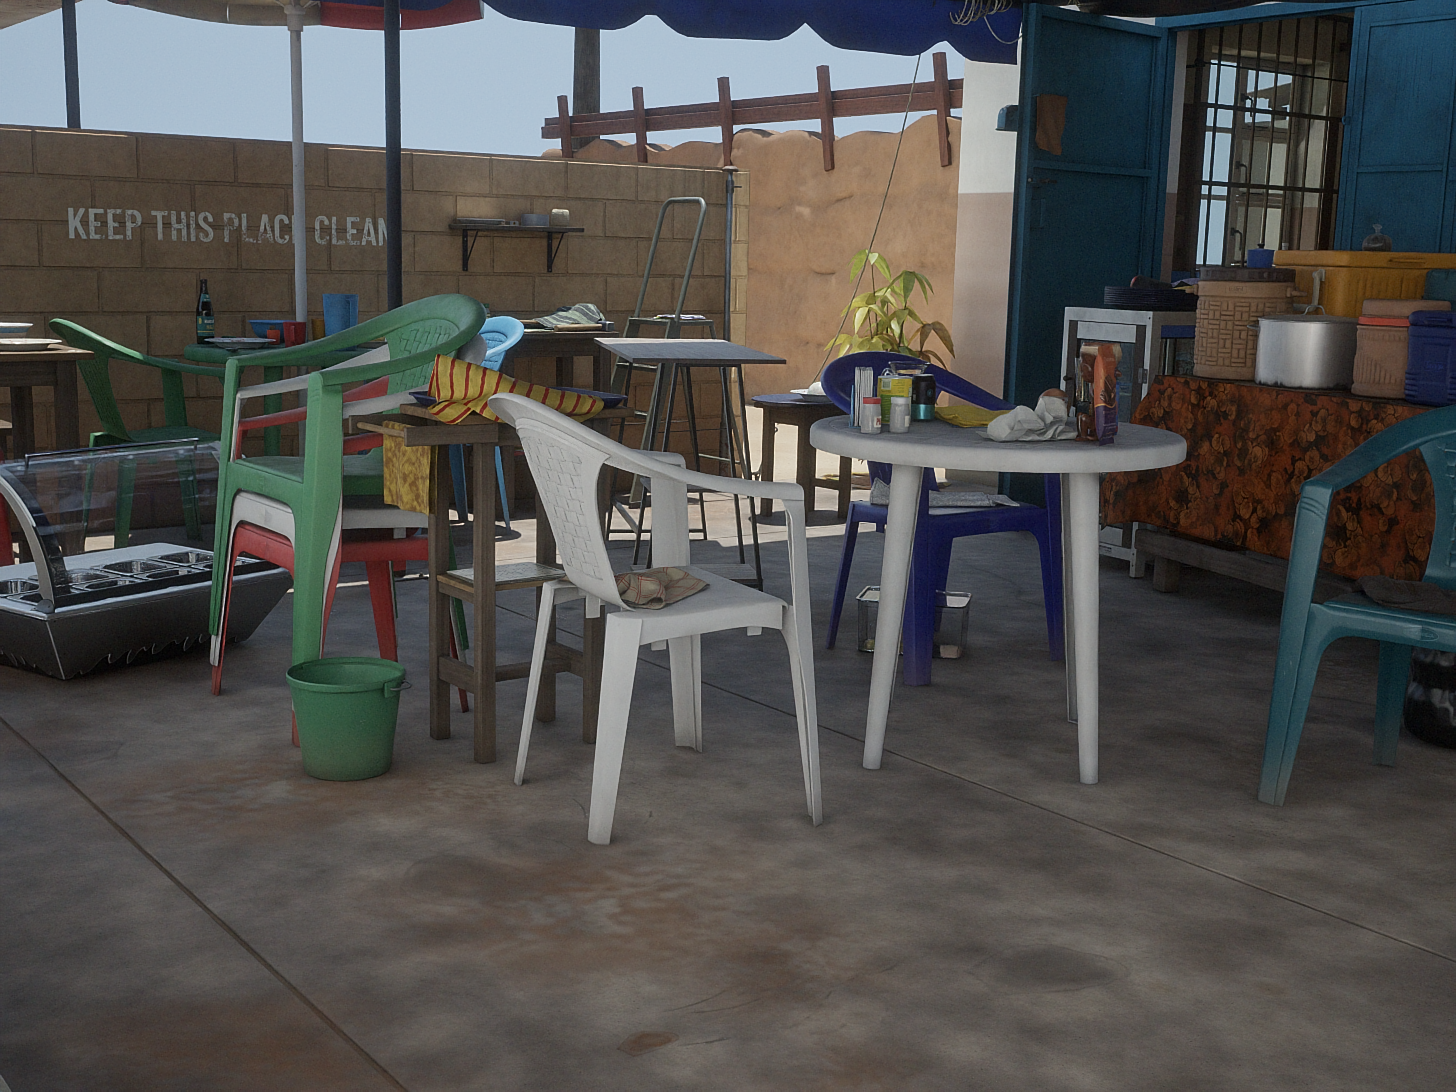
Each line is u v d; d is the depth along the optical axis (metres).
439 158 6.740
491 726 3.520
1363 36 6.244
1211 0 6.153
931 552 4.252
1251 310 5.200
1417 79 6.088
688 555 3.537
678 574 3.353
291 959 2.542
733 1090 2.177
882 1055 2.281
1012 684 4.285
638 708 3.978
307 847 3.014
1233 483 5.130
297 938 2.619
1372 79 6.231
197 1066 2.206
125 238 6.058
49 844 2.998
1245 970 2.584
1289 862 3.055
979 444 3.314
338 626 4.754
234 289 6.327
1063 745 3.758
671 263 7.489
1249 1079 2.239
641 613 3.074
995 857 3.045
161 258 6.148
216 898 2.770
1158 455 3.352
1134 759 3.665
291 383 3.979
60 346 5.143
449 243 6.826
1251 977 2.559
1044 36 6.450
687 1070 2.227
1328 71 8.606
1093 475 3.416
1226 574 5.136
